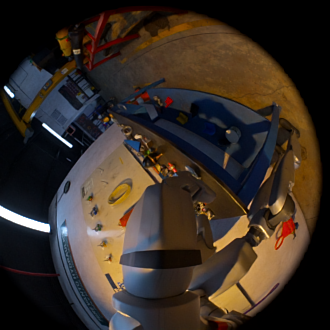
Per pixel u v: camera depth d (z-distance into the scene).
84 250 0.892
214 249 0.071
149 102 1.672
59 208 1.640
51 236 1.472
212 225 0.558
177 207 0.056
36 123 2.800
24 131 1.088
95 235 0.868
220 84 0.417
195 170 0.254
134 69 0.950
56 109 3.659
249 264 0.116
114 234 0.789
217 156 0.740
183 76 0.623
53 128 4.344
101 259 0.716
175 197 0.062
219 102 0.392
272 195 0.154
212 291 0.121
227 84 0.363
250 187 0.156
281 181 0.119
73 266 0.835
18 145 1.390
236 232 0.449
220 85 0.426
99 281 0.629
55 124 4.277
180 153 0.264
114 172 1.123
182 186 0.083
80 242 0.972
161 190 0.063
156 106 1.034
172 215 0.051
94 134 3.964
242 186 0.173
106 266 0.663
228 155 0.694
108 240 0.785
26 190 1.494
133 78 1.219
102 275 0.662
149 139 0.432
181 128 1.050
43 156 2.931
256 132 0.294
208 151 0.797
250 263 0.116
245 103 0.362
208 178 0.213
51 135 4.166
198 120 0.708
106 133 1.881
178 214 0.053
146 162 0.458
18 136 1.364
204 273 0.189
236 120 0.381
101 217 0.932
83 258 0.844
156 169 0.780
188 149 0.283
